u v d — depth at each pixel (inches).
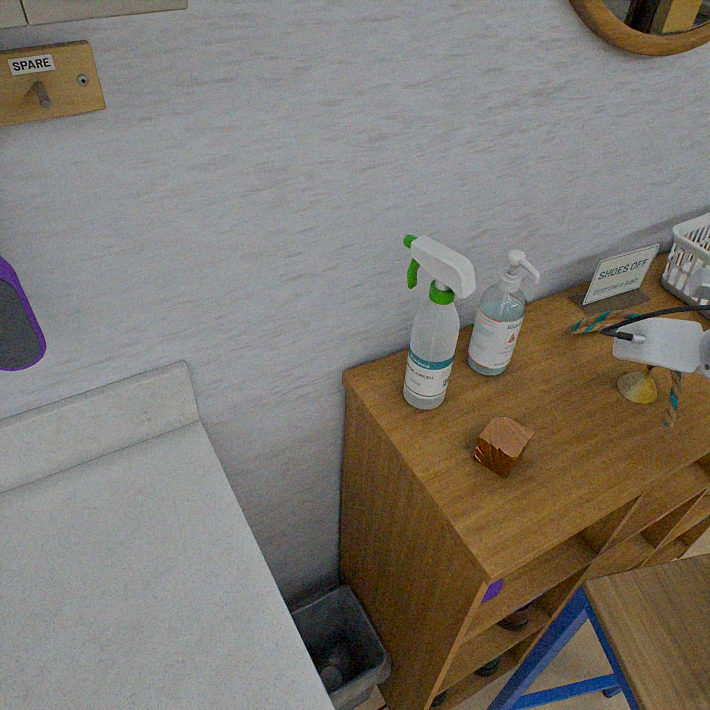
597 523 35.90
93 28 16.93
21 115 16.97
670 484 41.01
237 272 25.44
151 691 20.53
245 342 28.42
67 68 16.79
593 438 29.98
